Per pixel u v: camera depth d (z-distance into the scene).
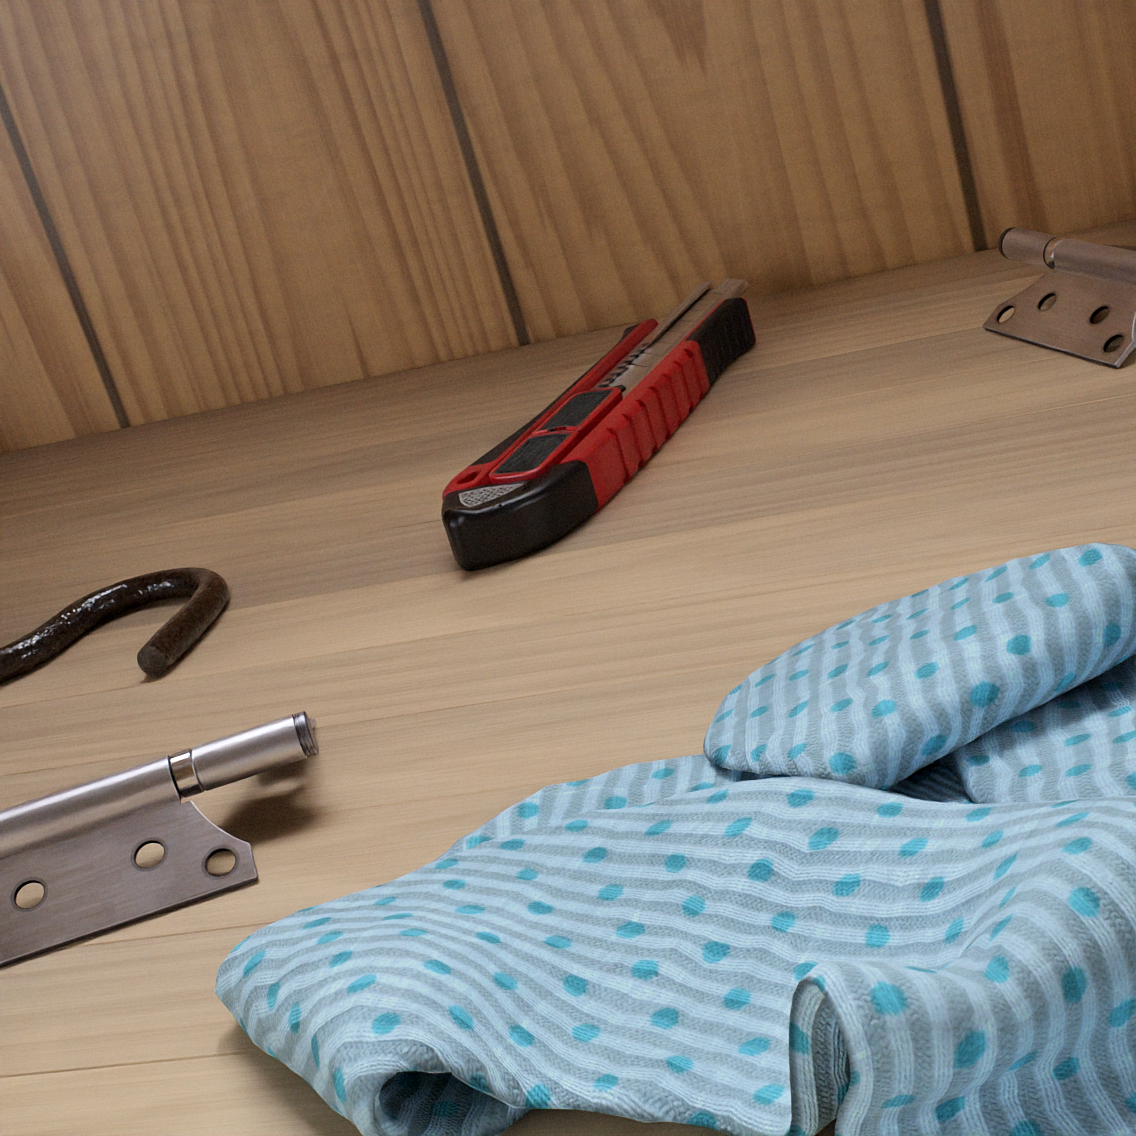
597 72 0.682
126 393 0.772
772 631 0.449
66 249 0.751
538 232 0.711
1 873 0.414
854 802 0.342
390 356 0.743
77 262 0.753
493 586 0.520
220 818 0.438
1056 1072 0.272
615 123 0.688
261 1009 0.334
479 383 0.698
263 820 0.432
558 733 0.431
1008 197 0.672
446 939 0.325
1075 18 0.643
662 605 0.479
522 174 0.703
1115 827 0.287
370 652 0.502
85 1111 0.347
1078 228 0.672
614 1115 0.306
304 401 0.740
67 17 0.712
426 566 0.547
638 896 0.344
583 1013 0.318
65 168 0.737
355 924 0.338
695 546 0.507
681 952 0.328
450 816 0.410
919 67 0.660
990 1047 0.259
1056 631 0.362
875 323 0.637
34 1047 0.371
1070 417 0.518
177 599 0.577
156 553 0.622
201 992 0.373
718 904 0.335
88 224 0.745
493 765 0.426
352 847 0.409
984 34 0.651
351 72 0.699
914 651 0.373
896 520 0.488
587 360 0.688
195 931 0.395
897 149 0.673
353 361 0.747
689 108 0.681
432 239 0.720
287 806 0.435
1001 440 0.517
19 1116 0.351
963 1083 0.263
